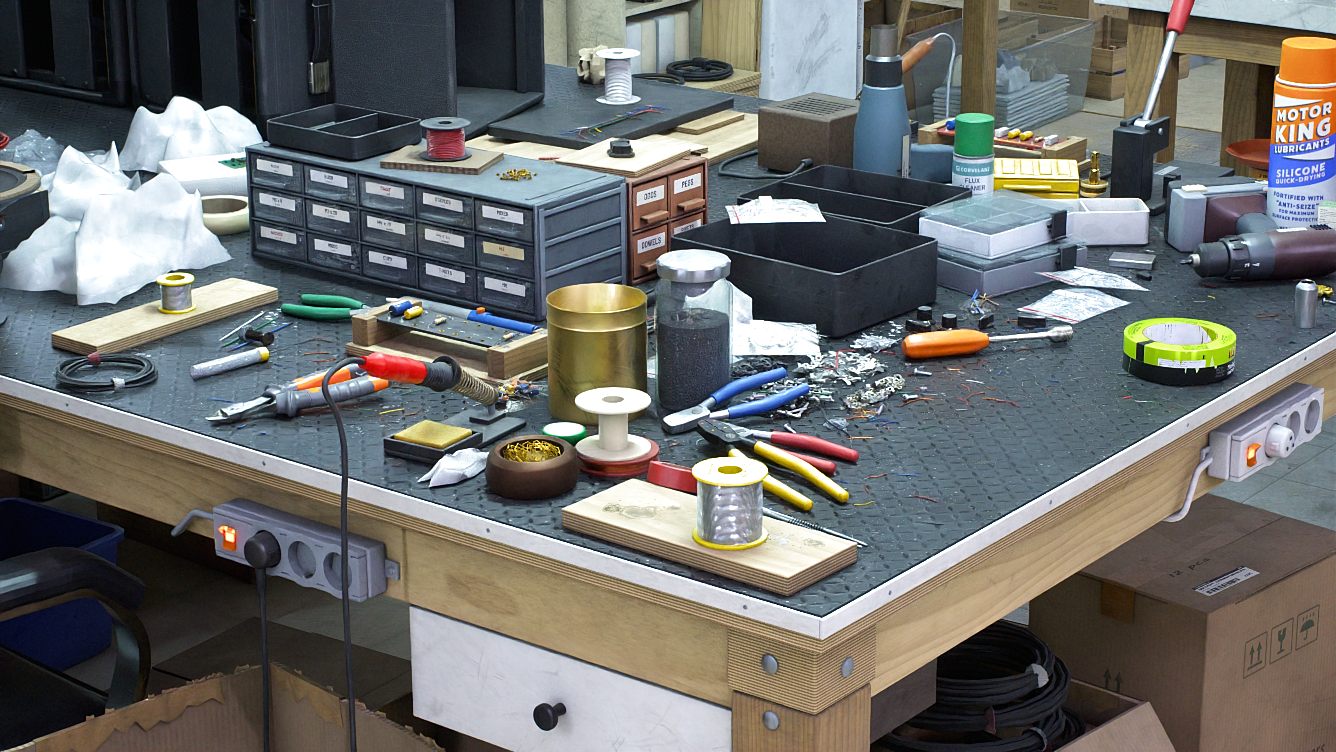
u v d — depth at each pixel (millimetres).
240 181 3564
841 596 2301
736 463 2378
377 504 2557
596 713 2503
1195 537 3493
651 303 3097
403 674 4160
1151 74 5390
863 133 3476
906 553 2391
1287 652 3423
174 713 2836
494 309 3078
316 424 2720
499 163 3181
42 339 2990
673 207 3213
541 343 2850
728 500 2342
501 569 2527
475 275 3086
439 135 3153
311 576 2650
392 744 2765
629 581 2382
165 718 2829
